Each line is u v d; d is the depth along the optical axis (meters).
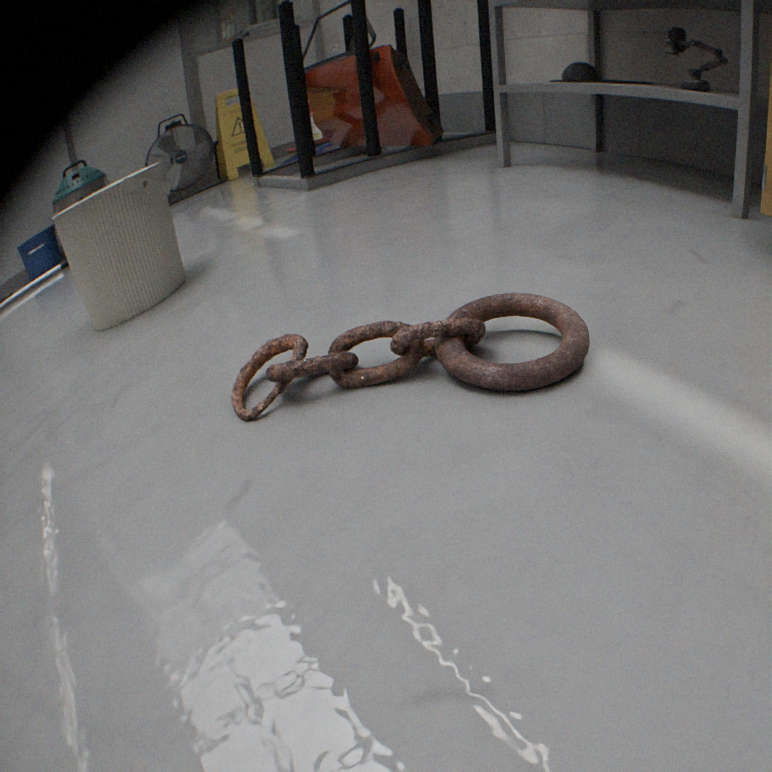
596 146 1.773
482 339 0.736
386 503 0.529
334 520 0.517
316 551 0.492
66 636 0.426
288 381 0.647
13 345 1.157
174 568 0.483
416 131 1.742
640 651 0.417
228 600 0.456
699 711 0.382
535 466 0.556
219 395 0.695
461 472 0.554
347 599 0.455
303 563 0.482
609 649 0.419
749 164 1.057
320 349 0.754
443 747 0.370
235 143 2.405
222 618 0.443
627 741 0.370
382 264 0.982
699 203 1.243
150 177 0.861
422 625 0.437
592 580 0.462
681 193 1.315
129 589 0.466
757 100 1.020
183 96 2.161
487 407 0.626
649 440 0.579
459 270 0.923
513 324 0.763
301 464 0.576
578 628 0.432
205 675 0.405
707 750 0.362
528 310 0.710
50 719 0.363
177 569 0.482
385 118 1.765
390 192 1.464
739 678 0.397
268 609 0.449
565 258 0.942
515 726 0.380
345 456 0.580
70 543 0.515
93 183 1.871
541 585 0.460
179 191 2.581
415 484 0.545
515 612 0.443
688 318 0.769
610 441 0.579
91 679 0.395
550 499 0.525
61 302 1.350
